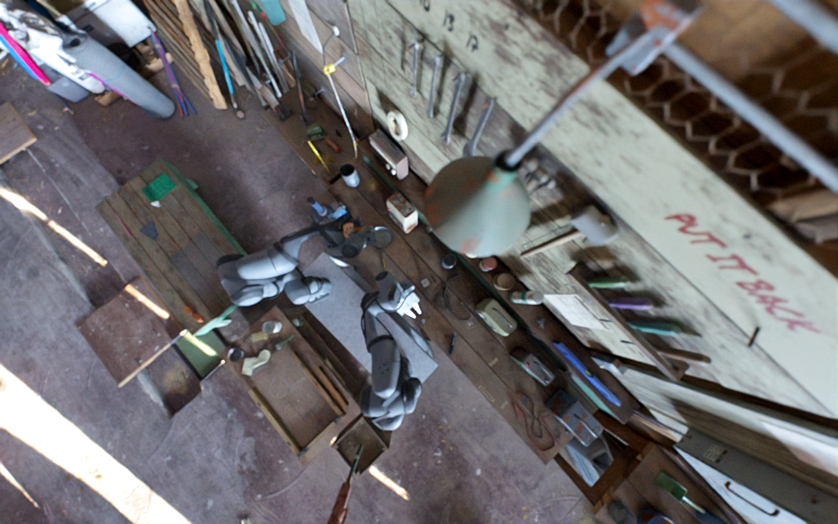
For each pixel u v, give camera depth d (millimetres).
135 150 2327
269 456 1940
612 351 861
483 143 614
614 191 432
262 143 2344
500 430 1977
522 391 1175
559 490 1914
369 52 723
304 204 2255
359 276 1951
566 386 1179
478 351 1201
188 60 2137
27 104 2394
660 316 560
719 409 630
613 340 802
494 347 1204
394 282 849
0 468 1918
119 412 1983
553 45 348
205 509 1883
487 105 480
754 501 641
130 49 2296
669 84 346
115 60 1915
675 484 1151
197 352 2023
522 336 1213
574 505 1901
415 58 552
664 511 1137
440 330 1215
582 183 472
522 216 362
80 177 2283
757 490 612
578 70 346
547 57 365
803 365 391
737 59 287
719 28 282
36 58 2416
